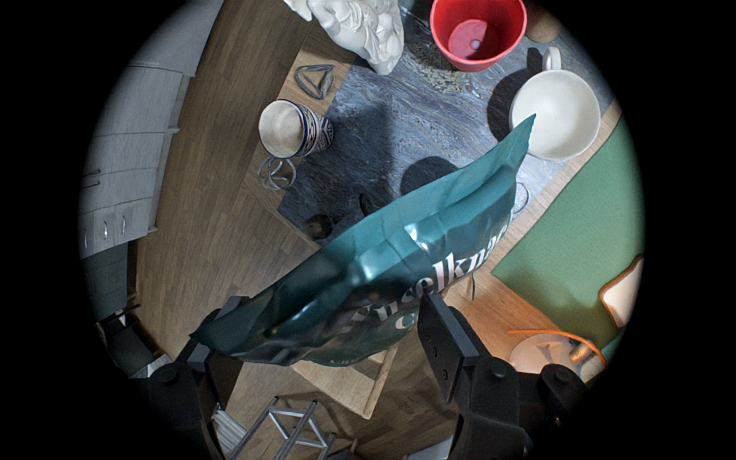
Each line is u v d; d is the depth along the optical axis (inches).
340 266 3.33
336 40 9.14
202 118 56.98
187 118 58.69
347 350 4.94
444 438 60.12
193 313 82.42
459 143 14.49
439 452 57.77
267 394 81.23
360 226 3.16
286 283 2.74
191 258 73.45
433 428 60.23
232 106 53.10
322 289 3.26
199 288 76.44
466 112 13.88
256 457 106.70
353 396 22.56
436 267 3.96
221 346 2.72
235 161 56.96
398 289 3.76
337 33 7.99
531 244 14.69
